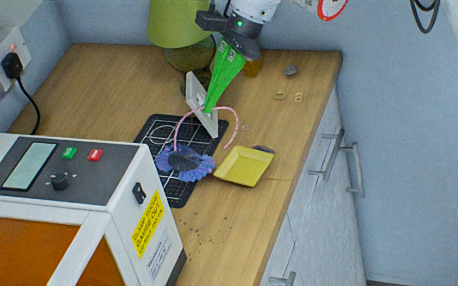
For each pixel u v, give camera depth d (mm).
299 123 1686
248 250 1466
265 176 1593
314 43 1846
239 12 1524
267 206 1535
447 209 2057
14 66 1758
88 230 1182
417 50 1777
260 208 1535
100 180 1252
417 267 2229
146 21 1950
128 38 2002
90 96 1885
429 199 2053
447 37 1735
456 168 1961
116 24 1984
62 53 2032
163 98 1830
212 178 1616
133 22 1964
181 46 1680
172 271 1411
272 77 1812
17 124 1859
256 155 1621
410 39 1765
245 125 1708
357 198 2126
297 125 1683
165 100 1823
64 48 2038
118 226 1229
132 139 1747
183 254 1444
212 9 1517
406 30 1753
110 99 1863
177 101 1813
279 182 1574
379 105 1906
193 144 1695
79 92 1904
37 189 1264
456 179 1984
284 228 1623
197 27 1675
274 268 1583
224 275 1436
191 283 1436
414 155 1974
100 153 1292
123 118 1804
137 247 1286
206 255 1476
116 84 1900
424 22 1727
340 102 1935
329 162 1749
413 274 2253
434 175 1996
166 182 1628
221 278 1432
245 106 1757
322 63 1815
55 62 2007
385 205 2112
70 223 1201
